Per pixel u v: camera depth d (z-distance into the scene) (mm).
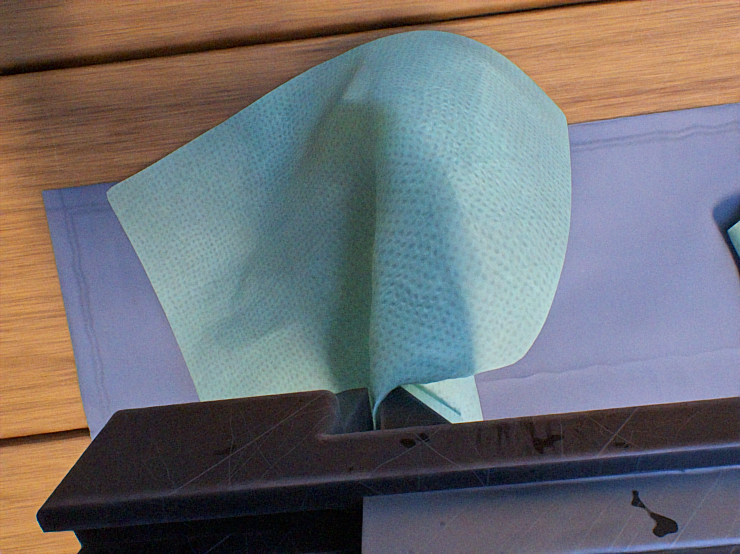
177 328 190
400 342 105
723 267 199
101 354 197
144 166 190
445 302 104
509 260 114
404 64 145
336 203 156
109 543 57
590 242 197
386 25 191
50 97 186
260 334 171
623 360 202
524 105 151
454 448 51
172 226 190
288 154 182
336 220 156
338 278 156
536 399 203
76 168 189
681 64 191
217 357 181
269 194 184
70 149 188
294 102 184
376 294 114
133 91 187
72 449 202
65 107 187
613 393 204
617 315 200
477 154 122
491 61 156
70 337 196
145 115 188
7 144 188
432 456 50
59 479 203
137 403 199
